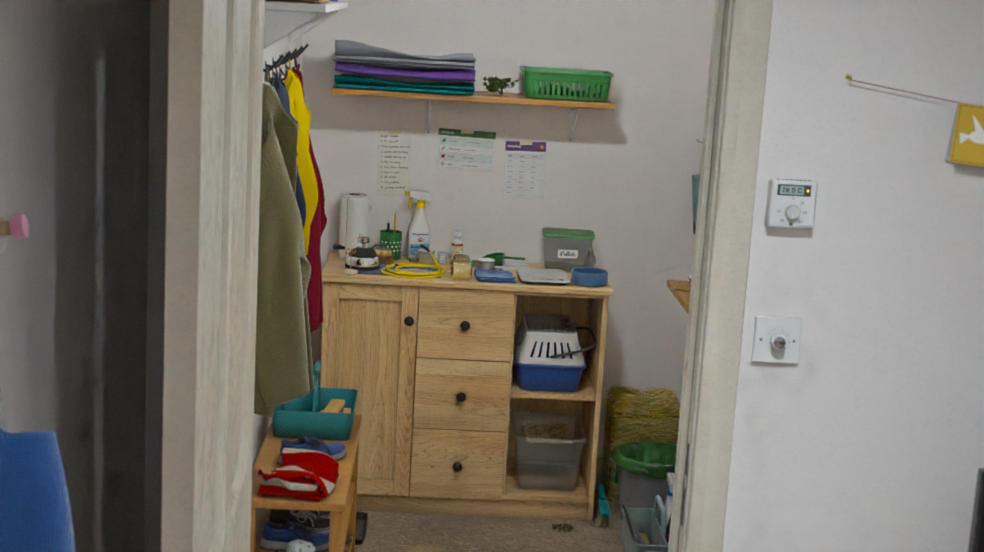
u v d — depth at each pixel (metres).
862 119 2.586
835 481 2.716
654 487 5.126
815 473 2.711
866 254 2.634
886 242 2.631
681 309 5.523
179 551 1.814
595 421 5.151
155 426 2.651
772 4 2.526
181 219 1.734
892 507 2.729
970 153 2.575
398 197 5.405
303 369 3.999
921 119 2.590
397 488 5.153
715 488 2.692
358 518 5.109
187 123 1.713
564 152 5.393
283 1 3.908
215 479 2.116
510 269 5.288
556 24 5.302
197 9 1.688
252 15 2.393
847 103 2.580
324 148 5.360
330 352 5.050
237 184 2.175
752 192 2.588
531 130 5.373
